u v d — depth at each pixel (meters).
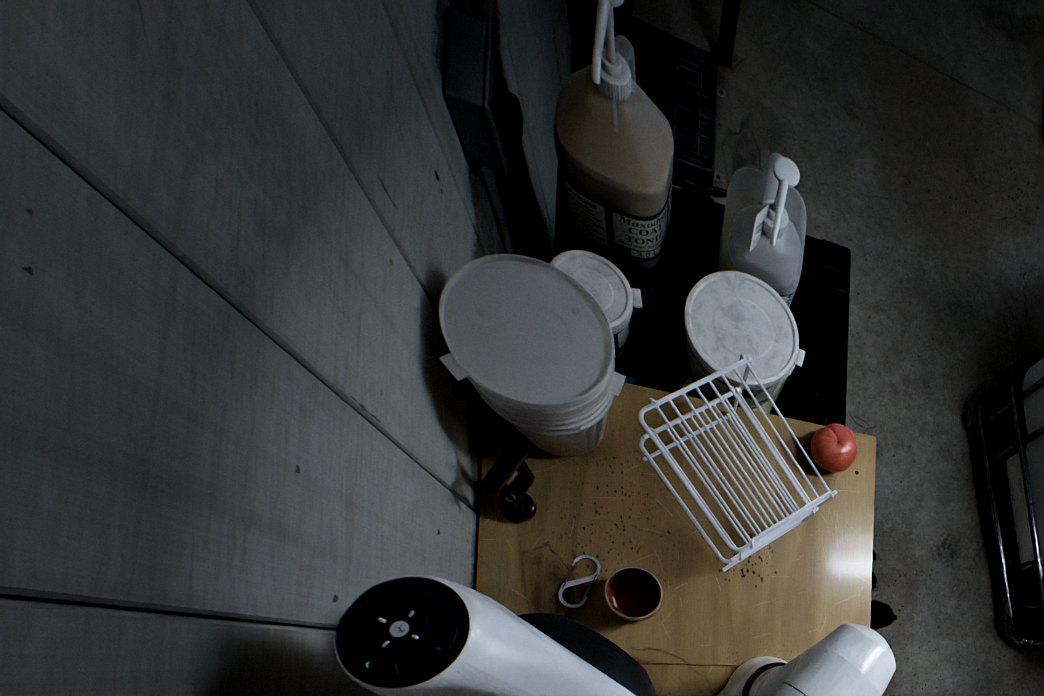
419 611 0.331
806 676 0.677
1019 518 2.069
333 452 0.464
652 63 1.696
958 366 2.211
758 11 1.890
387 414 0.556
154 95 0.292
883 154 2.080
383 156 0.528
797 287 1.134
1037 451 1.914
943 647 2.180
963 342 2.221
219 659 0.351
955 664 2.202
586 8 1.404
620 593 0.919
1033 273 2.365
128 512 0.286
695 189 1.774
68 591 0.258
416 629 0.329
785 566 1.034
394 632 0.327
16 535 0.236
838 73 2.007
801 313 1.138
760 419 1.015
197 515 0.329
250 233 0.363
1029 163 2.358
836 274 1.171
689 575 0.965
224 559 0.351
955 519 2.204
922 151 2.147
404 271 0.580
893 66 2.097
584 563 0.899
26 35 0.233
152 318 0.295
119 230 0.275
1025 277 2.348
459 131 0.704
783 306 0.971
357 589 0.511
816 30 1.974
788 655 1.036
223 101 0.337
